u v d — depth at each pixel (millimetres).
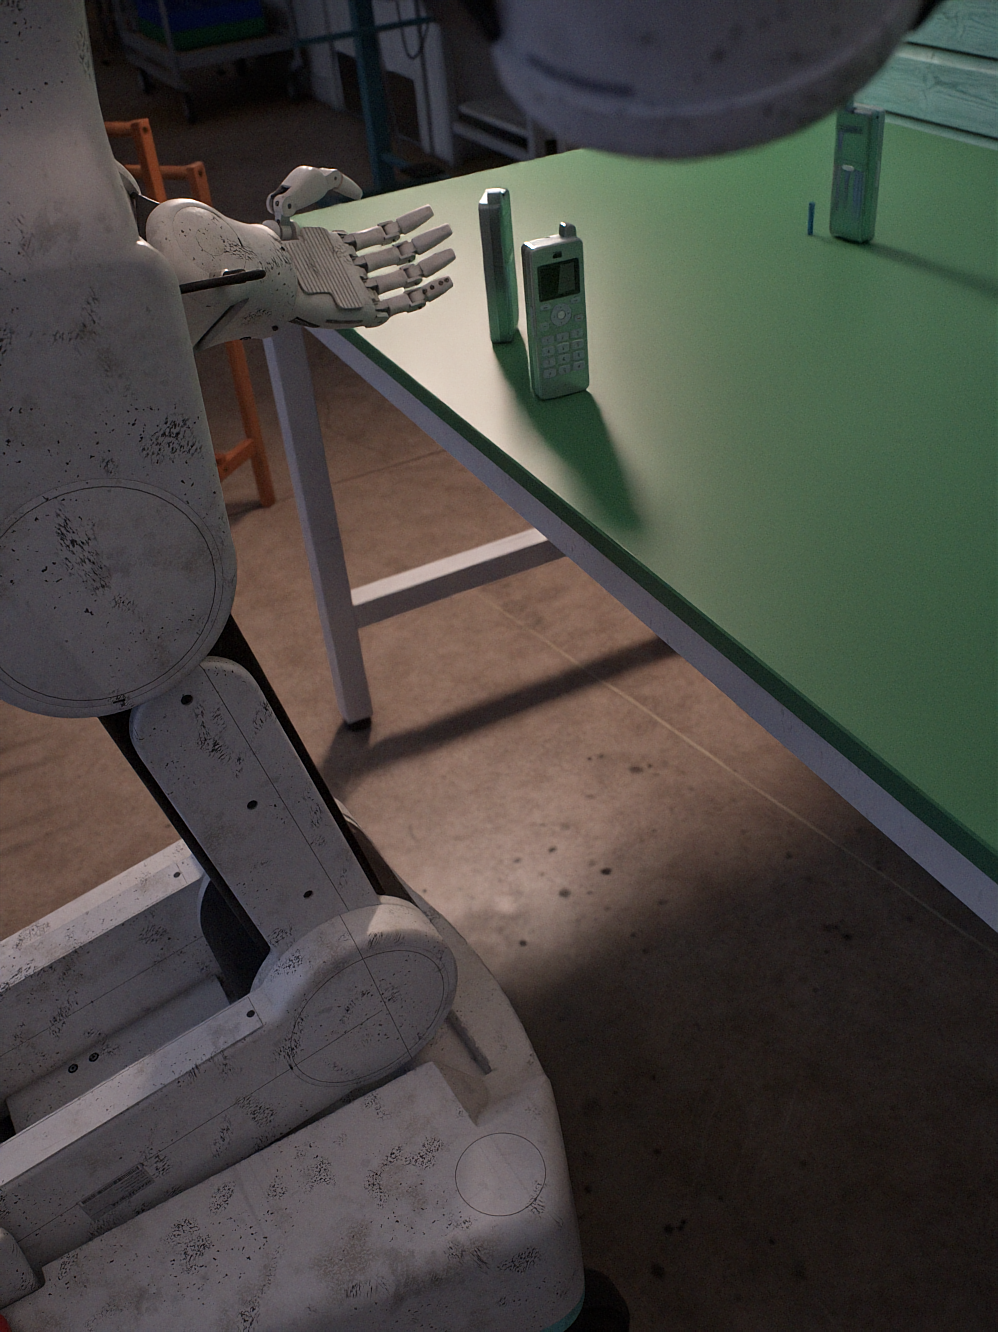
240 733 799
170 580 684
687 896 1604
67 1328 839
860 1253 1217
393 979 934
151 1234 888
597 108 242
